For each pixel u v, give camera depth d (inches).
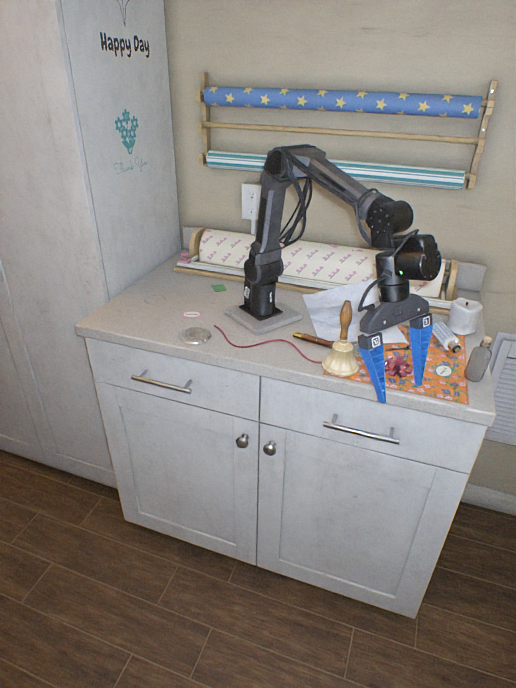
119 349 46.88
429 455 40.03
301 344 43.23
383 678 50.35
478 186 49.80
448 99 44.80
